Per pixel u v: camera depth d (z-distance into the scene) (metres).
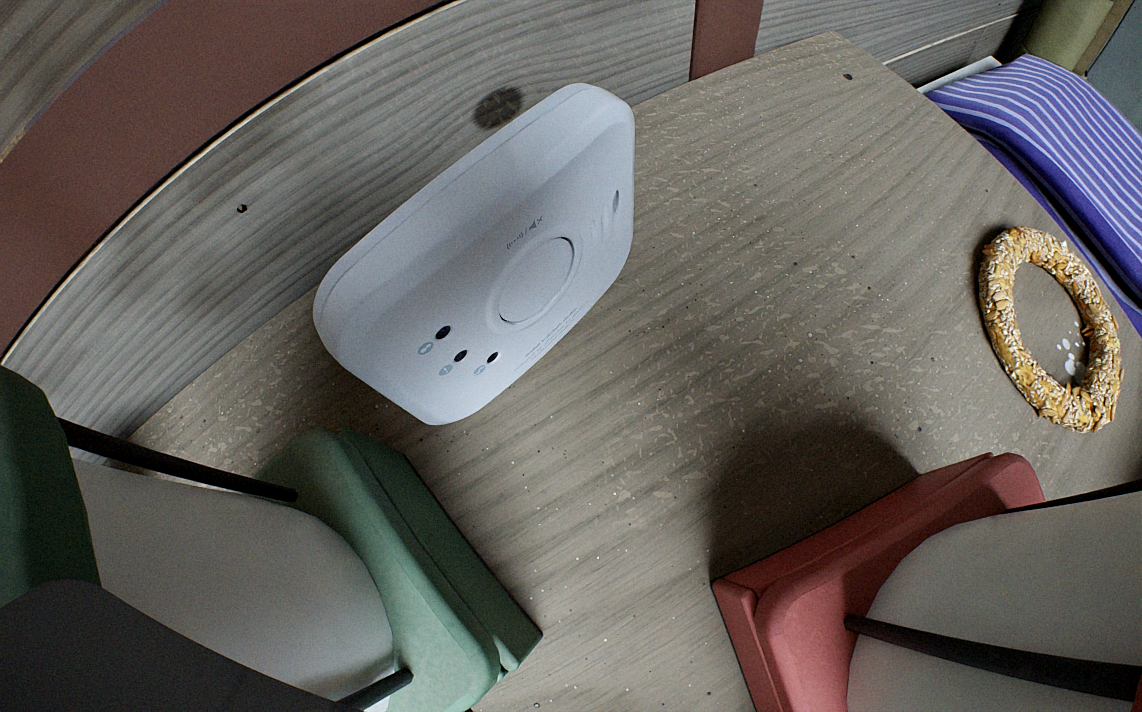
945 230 0.205
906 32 0.342
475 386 0.175
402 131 0.200
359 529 0.119
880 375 0.183
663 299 0.207
